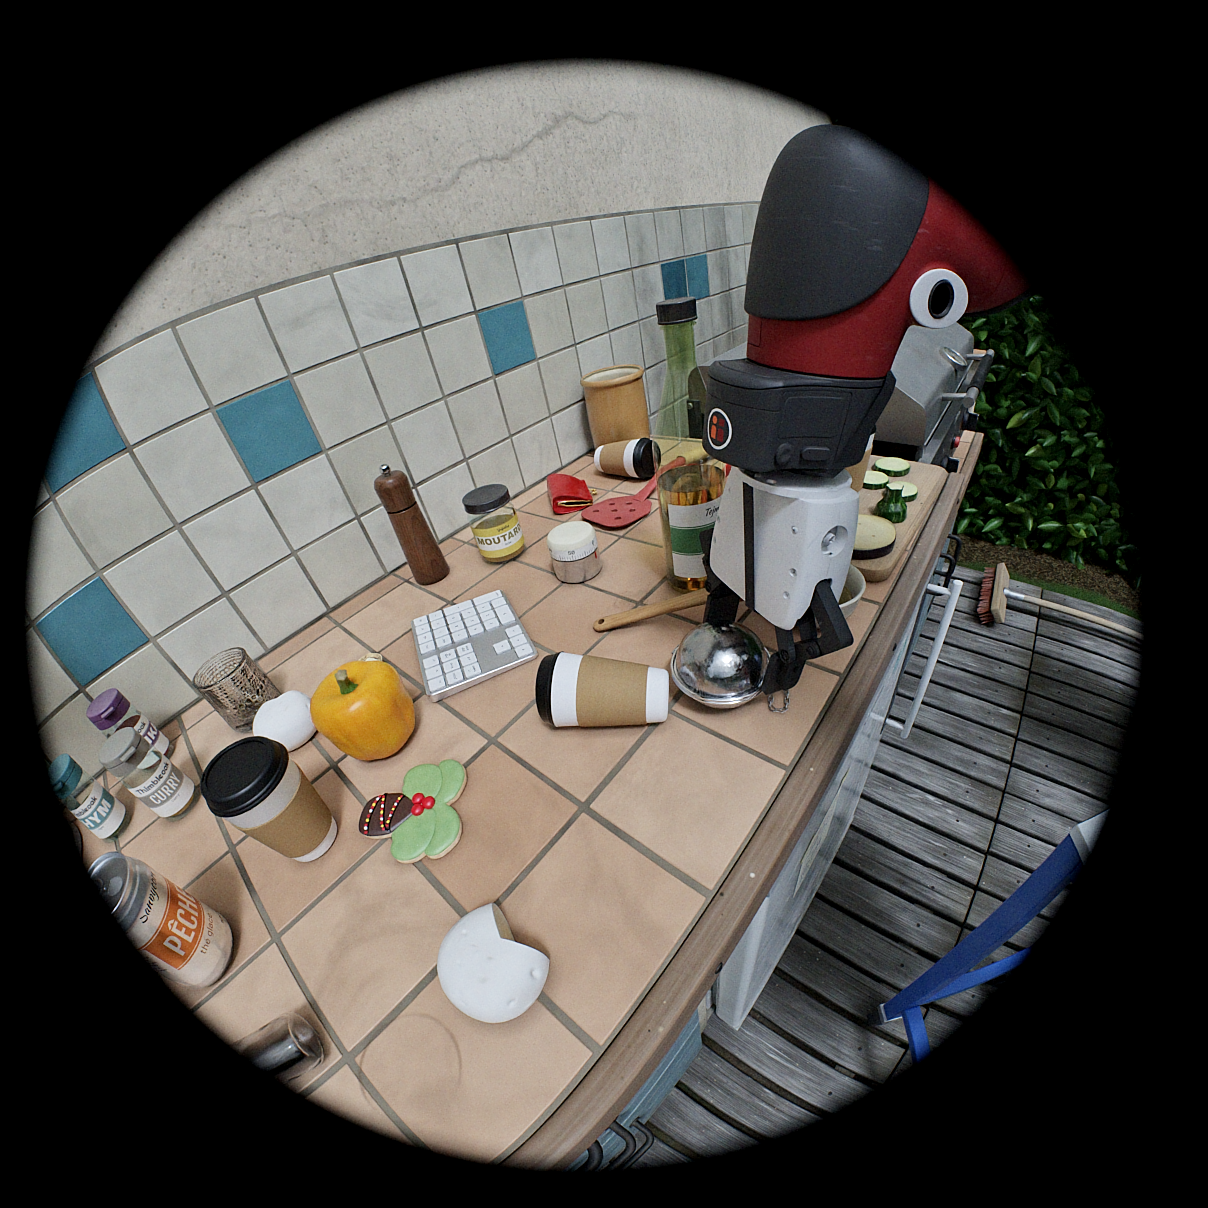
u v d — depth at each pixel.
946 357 0.826
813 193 0.194
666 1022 0.249
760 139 1.102
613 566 0.622
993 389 1.652
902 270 0.203
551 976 0.279
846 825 1.011
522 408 0.812
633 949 0.284
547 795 0.382
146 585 0.493
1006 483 1.736
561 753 0.411
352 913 0.331
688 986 0.261
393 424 0.658
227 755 0.332
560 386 0.857
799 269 0.214
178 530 0.504
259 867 0.372
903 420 0.715
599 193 0.809
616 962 0.280
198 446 0.493
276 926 0.329
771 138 1.137
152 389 0.440
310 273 0.517
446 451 0.732
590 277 0.826
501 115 0.625
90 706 0.435
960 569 1.791
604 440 0.873
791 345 0.239
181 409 0.468
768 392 0.239
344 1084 0.240
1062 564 1.702
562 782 0.388
